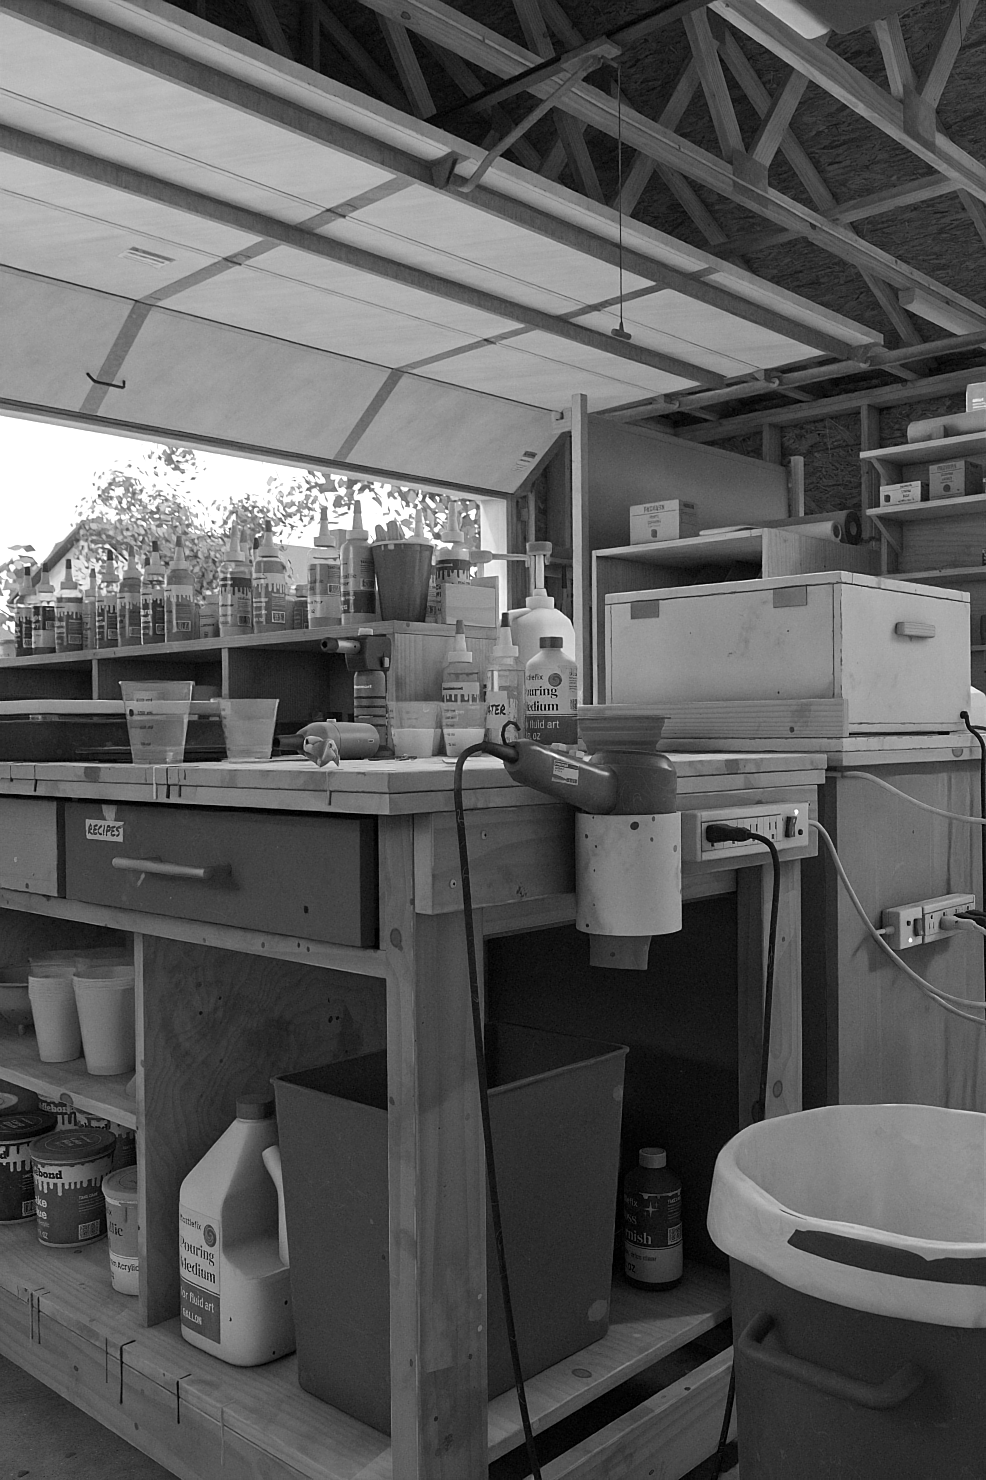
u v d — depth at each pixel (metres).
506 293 4.609
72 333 4.574
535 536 6.665
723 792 1.438
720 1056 1.648
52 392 4.741
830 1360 0.862
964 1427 0.822
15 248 4.097
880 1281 0.834
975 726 1.996
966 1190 1.087
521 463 6.462
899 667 1.788
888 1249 0.828
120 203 3.785
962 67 5.267
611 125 3.870
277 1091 1.352
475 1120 1.183
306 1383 1.350
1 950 2.093
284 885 1.234
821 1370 0.825
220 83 3.083
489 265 4.339
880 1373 0.841
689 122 5.939
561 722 1.791
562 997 1.829
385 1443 1.258
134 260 4.220
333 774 1.120
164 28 2.874
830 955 1.670
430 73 6.136
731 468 4.939
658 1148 1.631
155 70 2.958
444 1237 1.154
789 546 3.805
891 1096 1.770
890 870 1.768
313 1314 1.334
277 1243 1.464
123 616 2.357
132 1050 1.830
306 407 5.426
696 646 1.824
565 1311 1.413
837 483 7.195
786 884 1.581
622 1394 1.734
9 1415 1.696
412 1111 1.131
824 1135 1.106
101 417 4.950
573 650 2.086
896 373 6.604
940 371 6.780
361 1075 1.448
